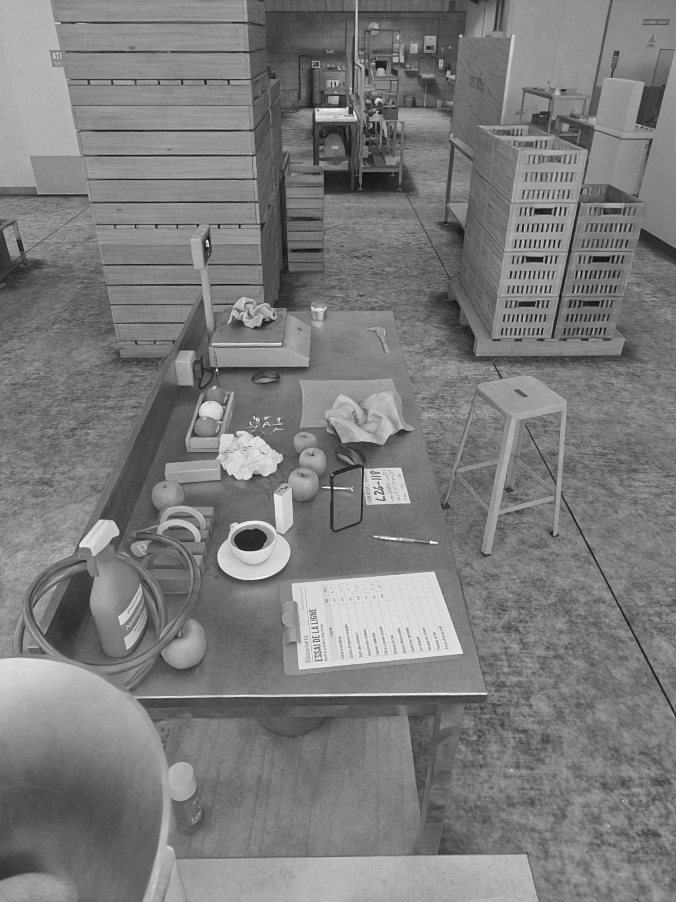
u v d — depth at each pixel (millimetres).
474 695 1086
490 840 1734
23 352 4401
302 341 2196
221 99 3497
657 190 6545
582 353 4352
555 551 2707
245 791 1605
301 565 1346
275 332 2134
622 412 3707
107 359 4307
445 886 838
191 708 1215
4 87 8078
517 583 2548
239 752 1693
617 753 1945
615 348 4335
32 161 8492
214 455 1698
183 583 1257
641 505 2972
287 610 1224
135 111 3512
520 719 2041
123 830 412
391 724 1762
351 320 2505
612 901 1612
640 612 2421
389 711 1228
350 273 5870
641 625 2367
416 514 1490
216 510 1502
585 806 1811
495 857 868
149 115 3524
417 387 3968
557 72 14811
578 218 3854
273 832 1523
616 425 3583
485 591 2511
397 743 1715
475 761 1923
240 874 850
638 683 2155
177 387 1950
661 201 6469
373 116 9025
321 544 1402
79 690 456
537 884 1644
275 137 5113
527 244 3938
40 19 7642
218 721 1769
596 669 2203
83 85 3453
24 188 8730
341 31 18628
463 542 2754
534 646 2285
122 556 1186
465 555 2685
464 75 6208
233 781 1627
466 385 3991
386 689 1091
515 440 2878
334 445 1740
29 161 8551
